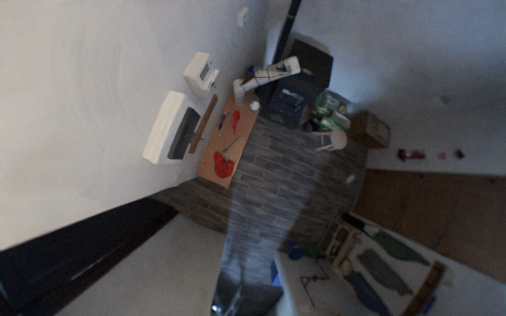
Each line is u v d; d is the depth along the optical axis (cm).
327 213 193.3
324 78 100.1
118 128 27.2
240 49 88.1
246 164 197.9
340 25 74.3
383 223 122.5
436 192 64.7
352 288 106.0
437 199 61.3
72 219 16.6
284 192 195.6
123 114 27.3
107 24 12.0
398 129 138.5
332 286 116.5
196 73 43.7
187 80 47.2
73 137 15.4
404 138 124.9
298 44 101.1
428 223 62.5
